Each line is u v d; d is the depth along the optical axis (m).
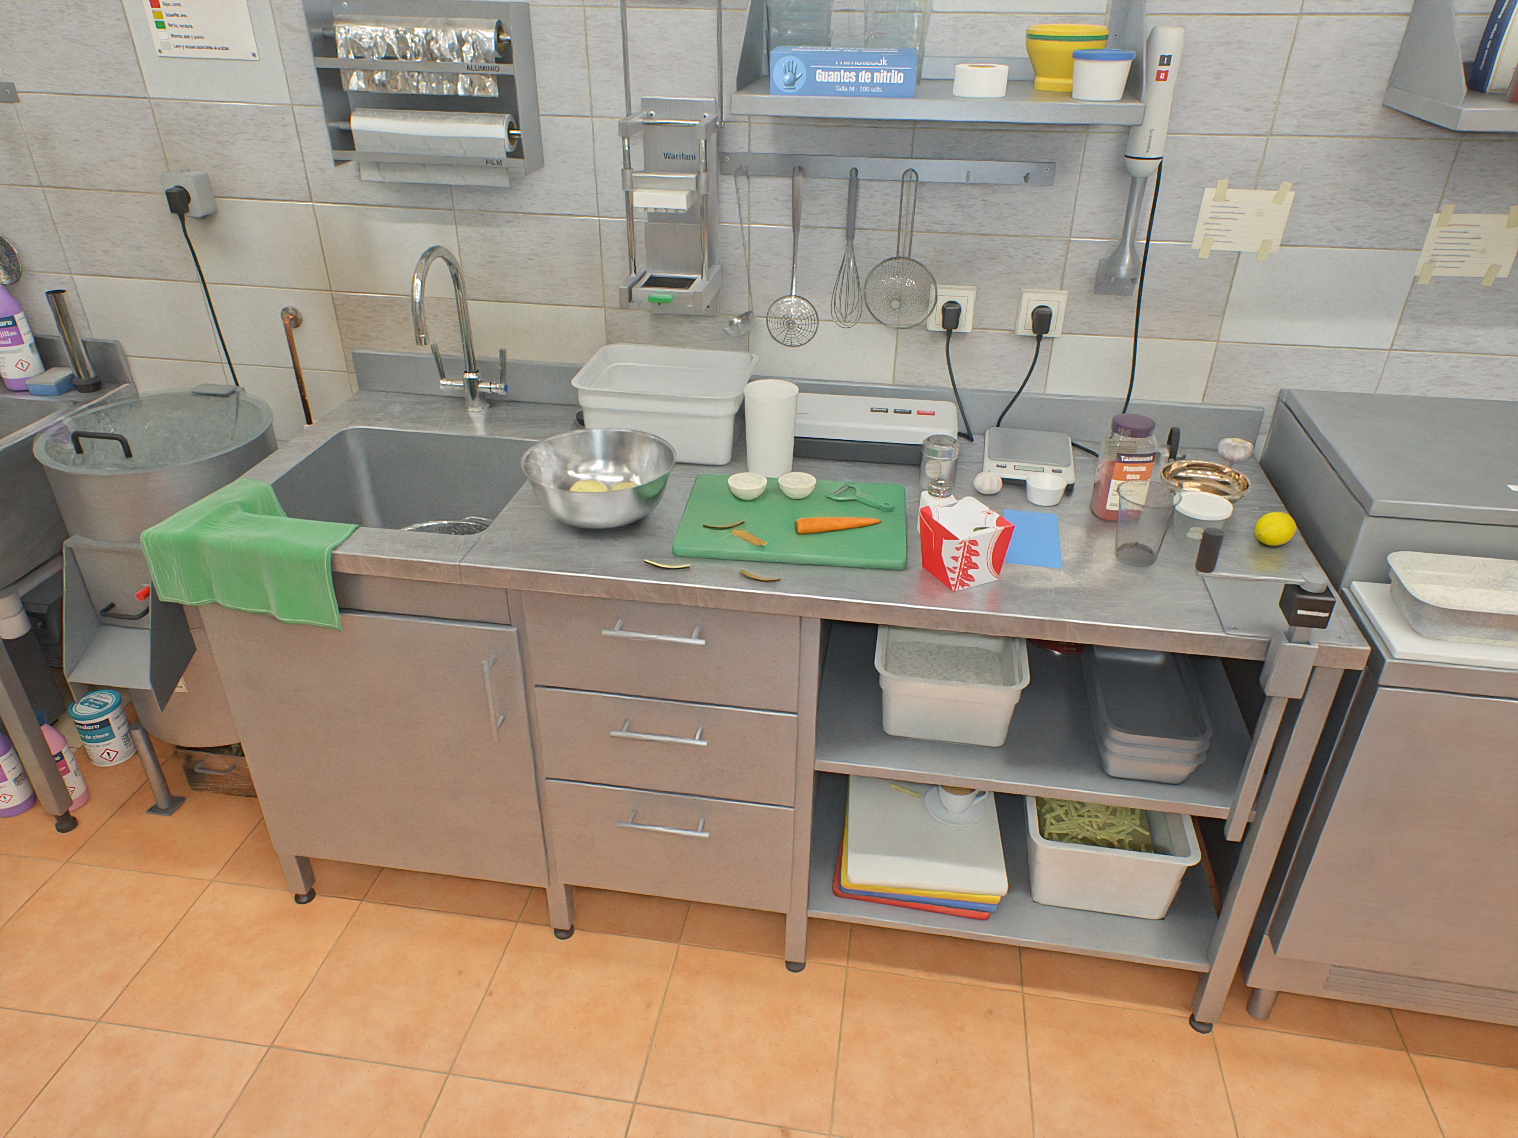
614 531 1.757
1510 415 1.854
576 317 2.163
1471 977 1.748
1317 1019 1.996
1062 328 2.014
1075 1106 1.839
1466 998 1.837
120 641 2.095
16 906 2.208
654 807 1.890
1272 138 1.799
